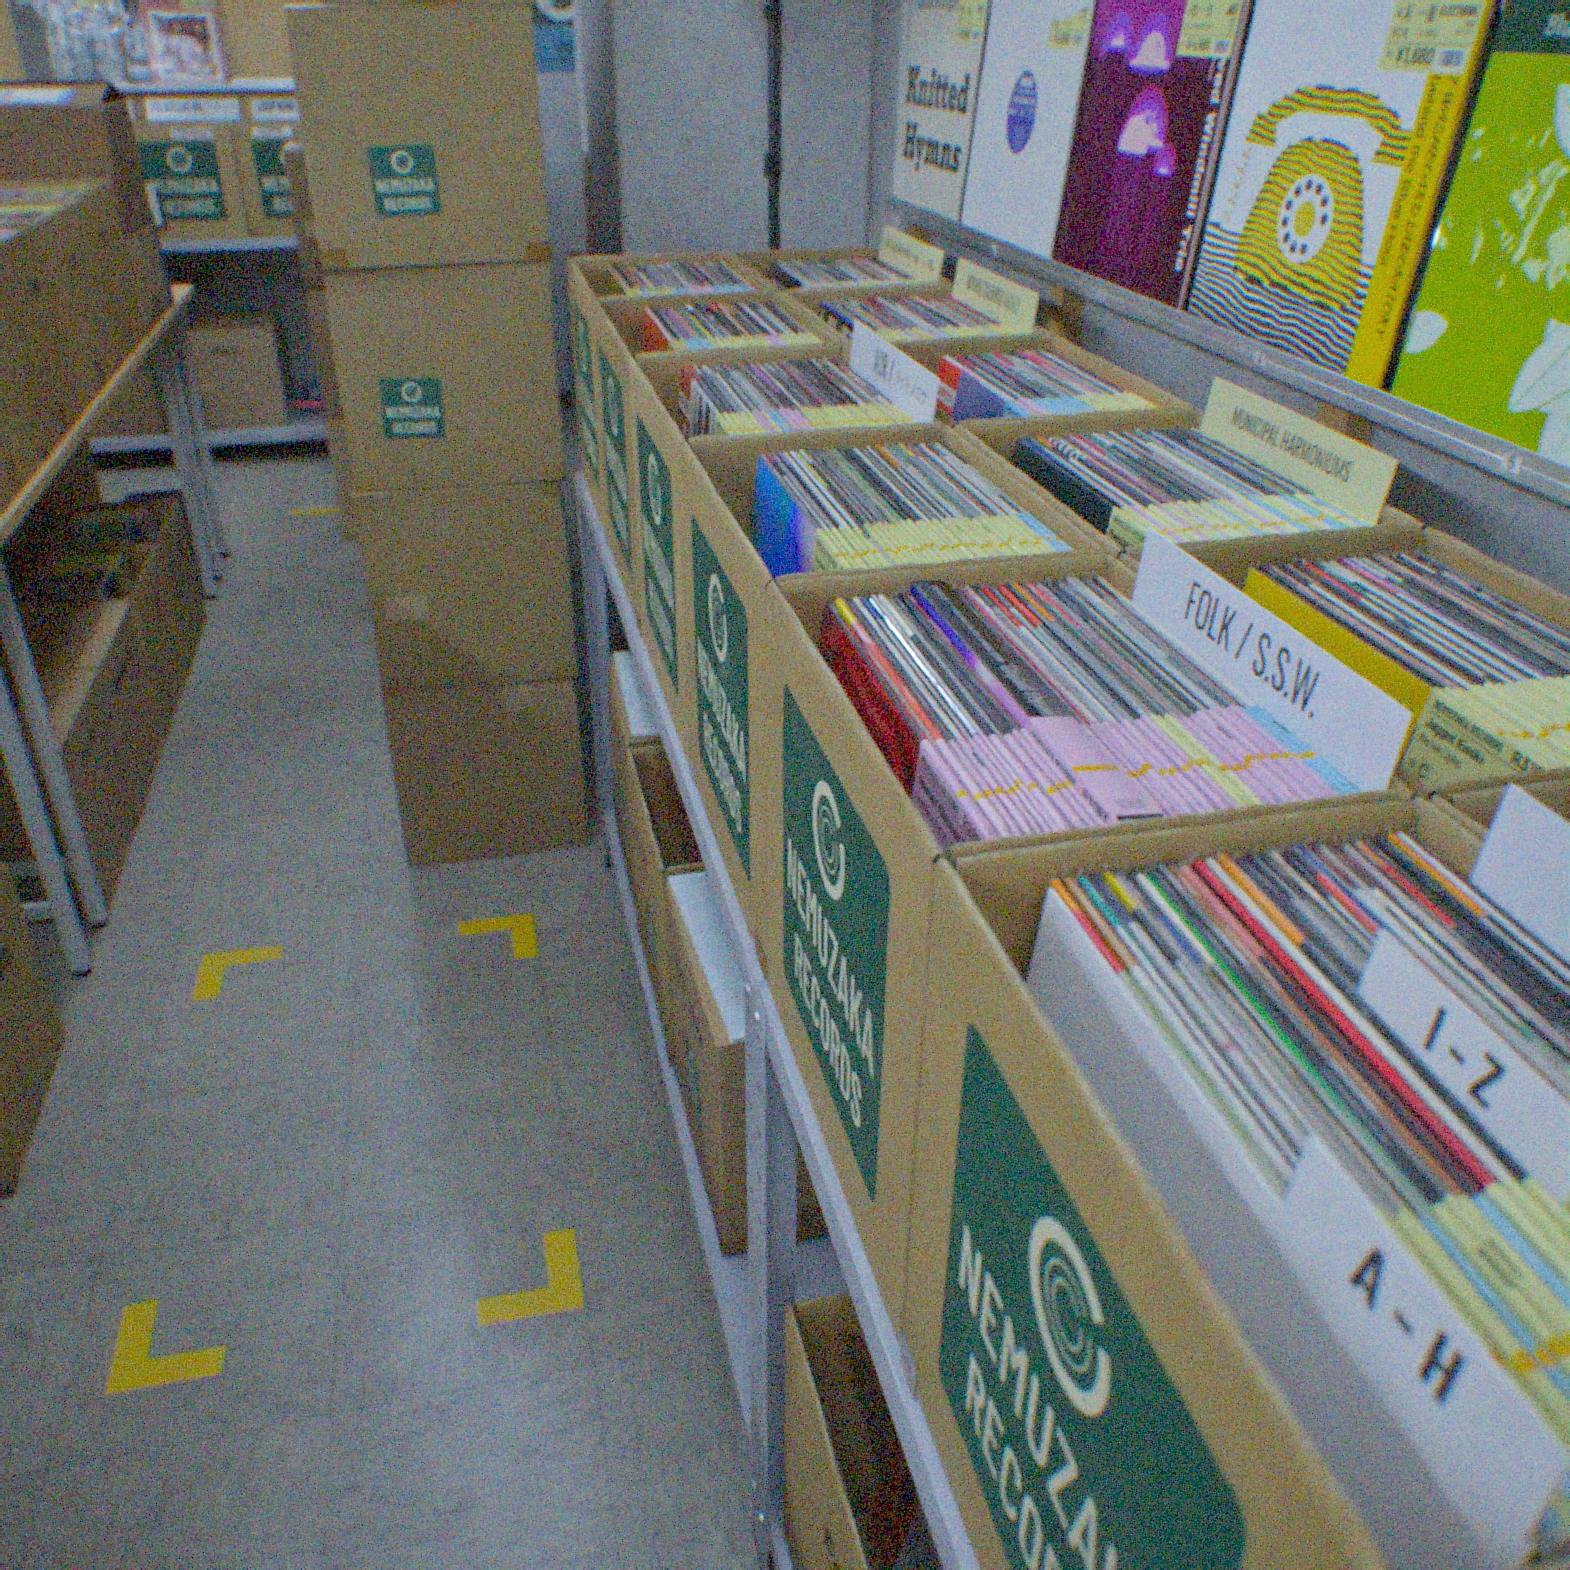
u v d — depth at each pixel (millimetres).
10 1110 1899
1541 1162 454
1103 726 745
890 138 2363
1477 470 1080
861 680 828
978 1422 640
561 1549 1443
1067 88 1591
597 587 2346
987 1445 629
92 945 2372
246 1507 1484
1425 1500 383
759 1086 1091
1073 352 1522
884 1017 725
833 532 1021
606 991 2262
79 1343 1665
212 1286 1740
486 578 2343
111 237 2927
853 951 775
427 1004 2232
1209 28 1298
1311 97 1156
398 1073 2088
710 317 1721
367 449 2202
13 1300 1721
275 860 2608
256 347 4758
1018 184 1730
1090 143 1536
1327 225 1142
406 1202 1862
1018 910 624
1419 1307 384
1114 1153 454
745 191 2454
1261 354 1225
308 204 3722
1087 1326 493
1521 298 943
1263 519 1049
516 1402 1596
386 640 2355
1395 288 1065
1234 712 758
